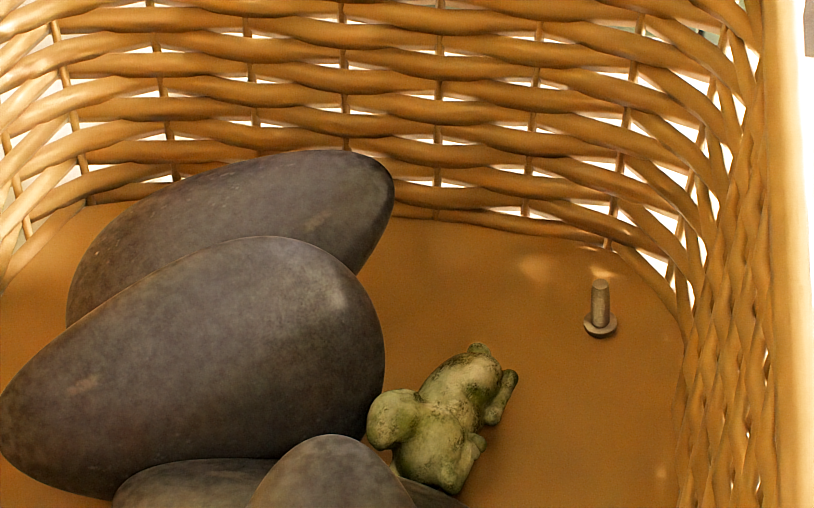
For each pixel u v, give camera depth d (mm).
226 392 433
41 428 433
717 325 429
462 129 539
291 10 524
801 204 365
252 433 436
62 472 436
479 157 541
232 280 438
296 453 377
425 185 550
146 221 483
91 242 544
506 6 512
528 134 534
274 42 531
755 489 348
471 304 522
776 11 434
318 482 370
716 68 485
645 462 469
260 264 441
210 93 543
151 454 433
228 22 531
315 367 439
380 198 484
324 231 475
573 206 543
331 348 442
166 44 539
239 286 438
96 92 539
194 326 434
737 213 452
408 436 441
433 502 417
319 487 369
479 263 539
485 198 549
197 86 543
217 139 553
